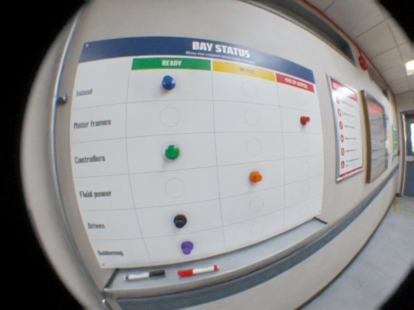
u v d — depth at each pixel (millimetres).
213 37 362
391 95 1603
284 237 441
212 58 352
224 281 382
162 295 296
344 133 629
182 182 334
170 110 319
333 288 704
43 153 183
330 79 587
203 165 353
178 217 320
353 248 846
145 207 298
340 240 698
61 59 172
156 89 302
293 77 468
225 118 372
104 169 259
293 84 467
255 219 414
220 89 364
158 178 312
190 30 333
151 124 303
